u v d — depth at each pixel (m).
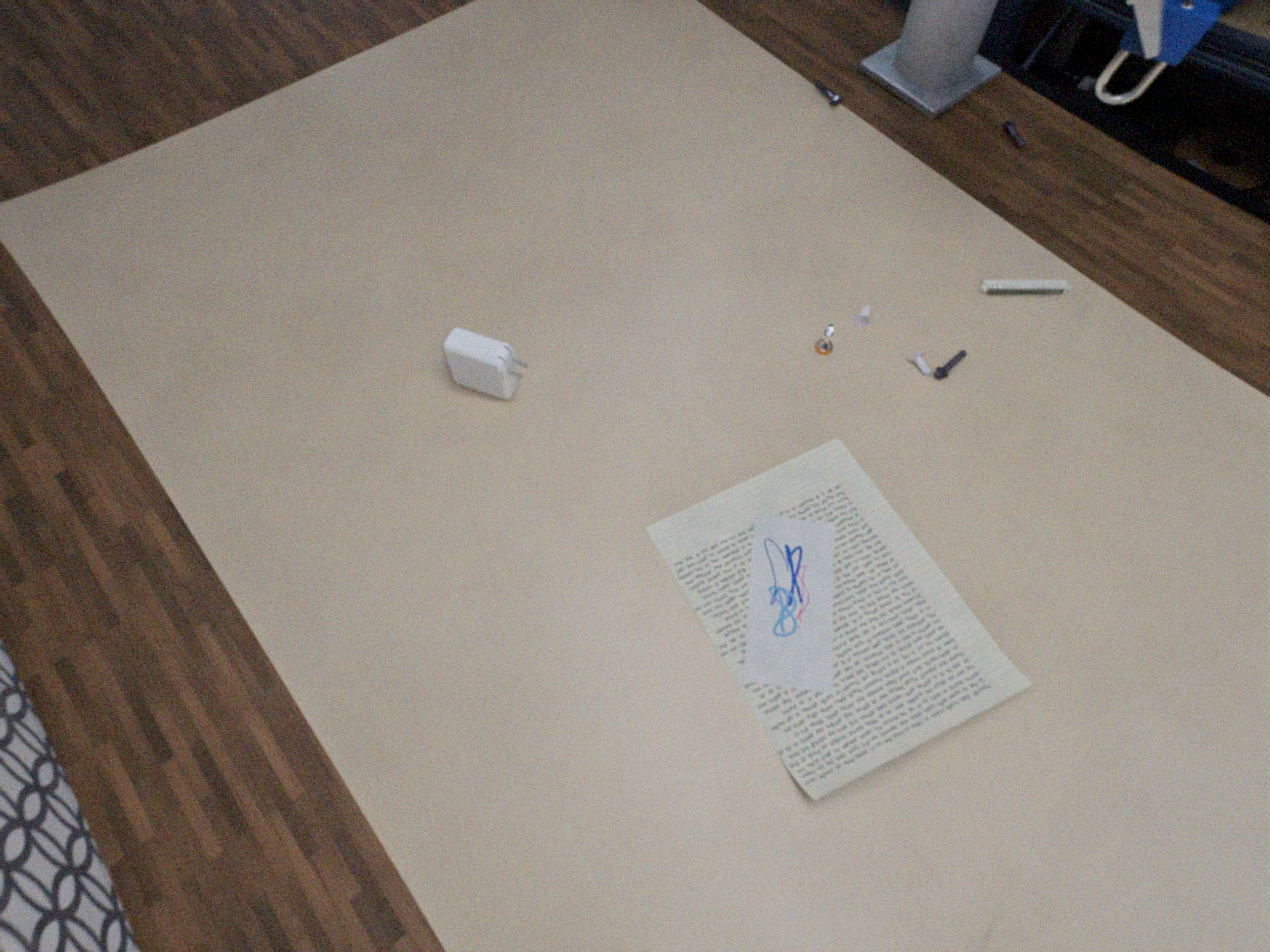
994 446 0.844
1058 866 0.662
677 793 0.686
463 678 0.732
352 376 0.888
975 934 0.639
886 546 0.790
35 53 1.132
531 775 0.693
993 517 0.806
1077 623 0.755
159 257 0.968
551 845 0.668
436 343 0.909
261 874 0.660
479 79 1.120
